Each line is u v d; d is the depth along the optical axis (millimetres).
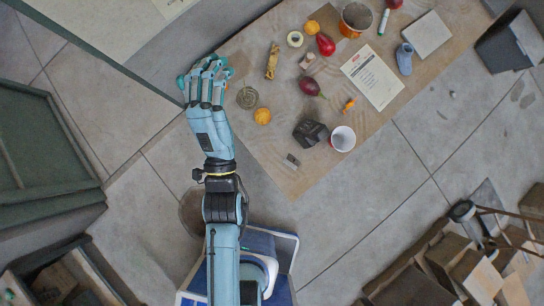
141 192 1803
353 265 1832
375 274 1836
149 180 1803
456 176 1842
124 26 548
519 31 1384
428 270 1716
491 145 1847
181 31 734
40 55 1778
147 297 1809
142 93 1798
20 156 1194
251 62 952
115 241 1802
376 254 1835
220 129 501
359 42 959
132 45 628
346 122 960
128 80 1795
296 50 955
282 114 956
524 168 1855
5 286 998
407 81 963
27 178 1164
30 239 1092
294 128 957
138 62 711
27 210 1062
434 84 1834
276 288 1403
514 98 1849
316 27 940
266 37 953
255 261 1137
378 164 1830
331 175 1825
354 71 957
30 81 1778
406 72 943
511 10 1508
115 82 1793
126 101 1796
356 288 1834
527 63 1443
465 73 1838
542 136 1858
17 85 1411
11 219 940
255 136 955
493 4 945
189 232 1811
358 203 1829
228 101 952
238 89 952
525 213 1799
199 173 616
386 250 1836
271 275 1189
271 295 1306
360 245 1832
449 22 965
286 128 956
